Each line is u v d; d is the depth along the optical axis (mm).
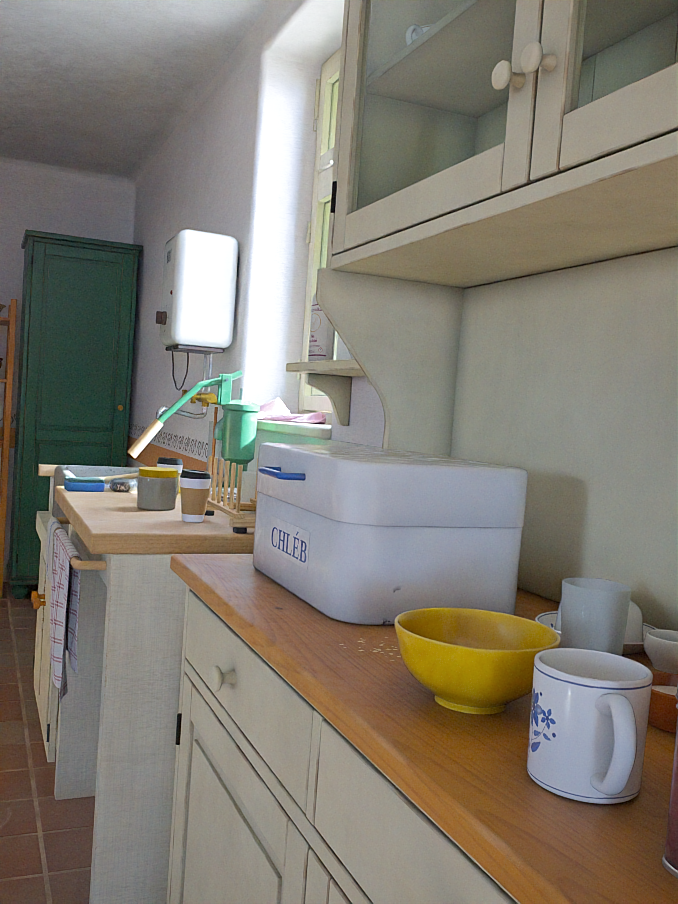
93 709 2358
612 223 969
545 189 884
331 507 1053
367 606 1030
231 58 3071
